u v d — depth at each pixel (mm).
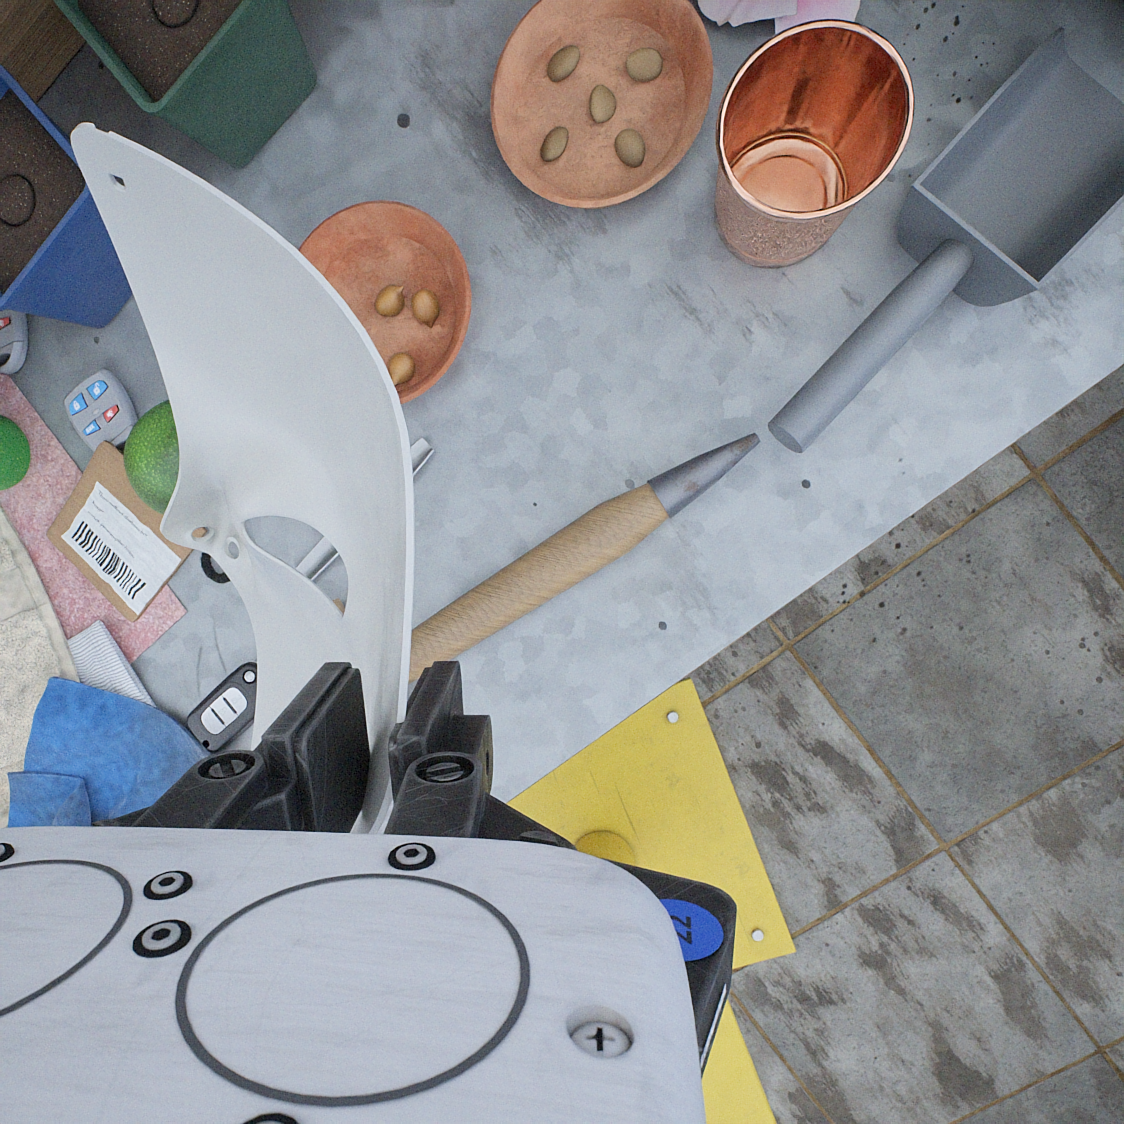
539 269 446
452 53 440
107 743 537
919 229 382
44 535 539
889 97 341
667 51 412
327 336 160
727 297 427
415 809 113
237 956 71
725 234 409
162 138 484
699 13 411
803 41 339
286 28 403
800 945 1330
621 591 461
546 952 72
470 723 152
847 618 1243
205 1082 57
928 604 1215
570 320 447
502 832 116
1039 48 350
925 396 413
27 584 538
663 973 71
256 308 170
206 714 513
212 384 198
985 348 404
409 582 137
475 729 150
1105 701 1180
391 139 454
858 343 376
